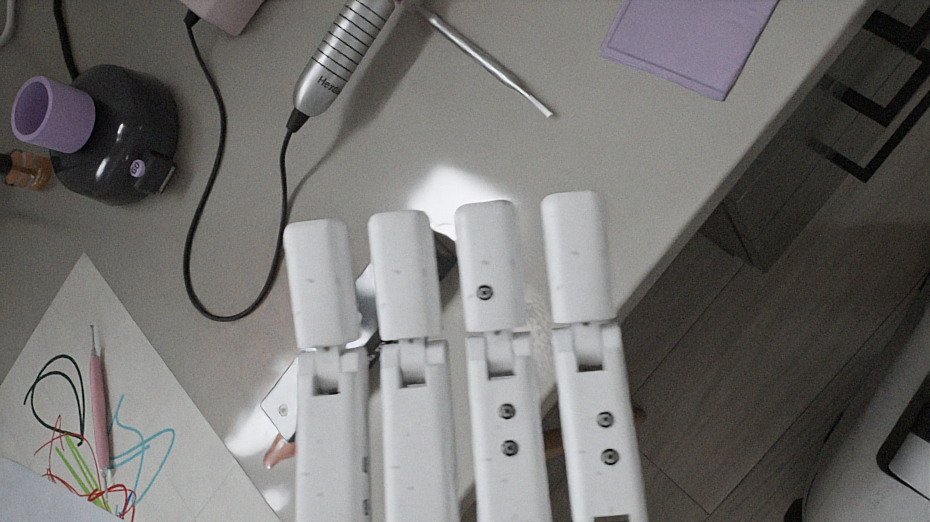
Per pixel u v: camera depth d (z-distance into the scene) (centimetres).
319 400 15.8
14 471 54.0
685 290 106.4
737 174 35.3
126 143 47.2
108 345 51.2
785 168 55.1
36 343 54.9
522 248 38.1
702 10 35.3
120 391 50.0
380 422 40.4
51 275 55.3
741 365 101.5
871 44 49.1
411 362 16.0
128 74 48.7
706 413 102.8
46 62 59.5
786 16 33.6
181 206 49.8
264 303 45.3
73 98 46.0
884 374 63.7
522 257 38.0
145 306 50.1
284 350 44.1
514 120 39.3
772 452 98.2
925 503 58.8
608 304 15.6
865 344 95.0
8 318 57.1
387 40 43.9
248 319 45.7
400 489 14.9
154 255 50.4
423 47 42.6
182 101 51.3
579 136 37.5
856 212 97.6
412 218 15.7
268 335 44.8
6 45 62.7
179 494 46.3
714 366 103.1
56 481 51.8
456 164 40.5
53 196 56.5
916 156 95.2
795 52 33.3
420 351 16.1
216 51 50.4
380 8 40.3
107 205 53.4
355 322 16.4
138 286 50.7
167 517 46.5
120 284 51.6
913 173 95.1
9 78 61.7
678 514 102.5
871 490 60.6
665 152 35.4
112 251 52.5
